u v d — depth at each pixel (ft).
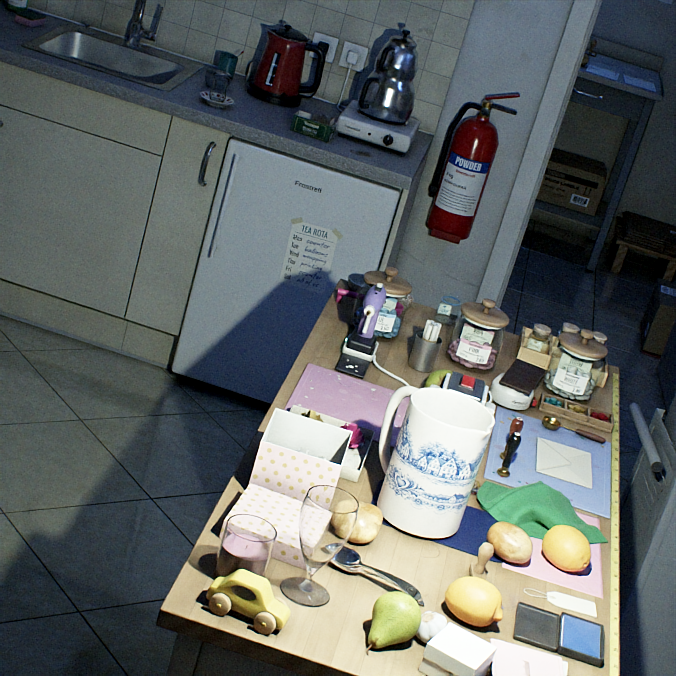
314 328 11.280
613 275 24.652
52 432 15.095
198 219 16.229
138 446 15.306
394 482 8.811
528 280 23.277
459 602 8.058
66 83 15.976
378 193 15.673
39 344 16.792
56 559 13.115
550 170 24.566
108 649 12.171
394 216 16.016
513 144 17.276
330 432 9.107
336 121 16.779
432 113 17.283
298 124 15.910
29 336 16.906
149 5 17.413
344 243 15.910
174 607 7.562
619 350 21.557
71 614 12.458
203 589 7.774
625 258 25.687
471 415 8.981
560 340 11.264
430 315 12.164
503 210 17.546
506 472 9.852
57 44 16.934
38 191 16.426
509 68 17.004
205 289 16.337
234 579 7.557
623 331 22.330
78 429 15.292
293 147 15.661
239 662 7.705
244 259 16.151
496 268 17.742
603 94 23.503
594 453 10.564
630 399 19.990
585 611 8.587
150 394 16.415
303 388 10.253
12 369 16.083
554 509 9.332
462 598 8.053
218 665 7.732
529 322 21.608
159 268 16.487
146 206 16.278
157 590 13.099
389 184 15.840
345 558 8.321
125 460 14.980
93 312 17.022
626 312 23.147
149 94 15.761
